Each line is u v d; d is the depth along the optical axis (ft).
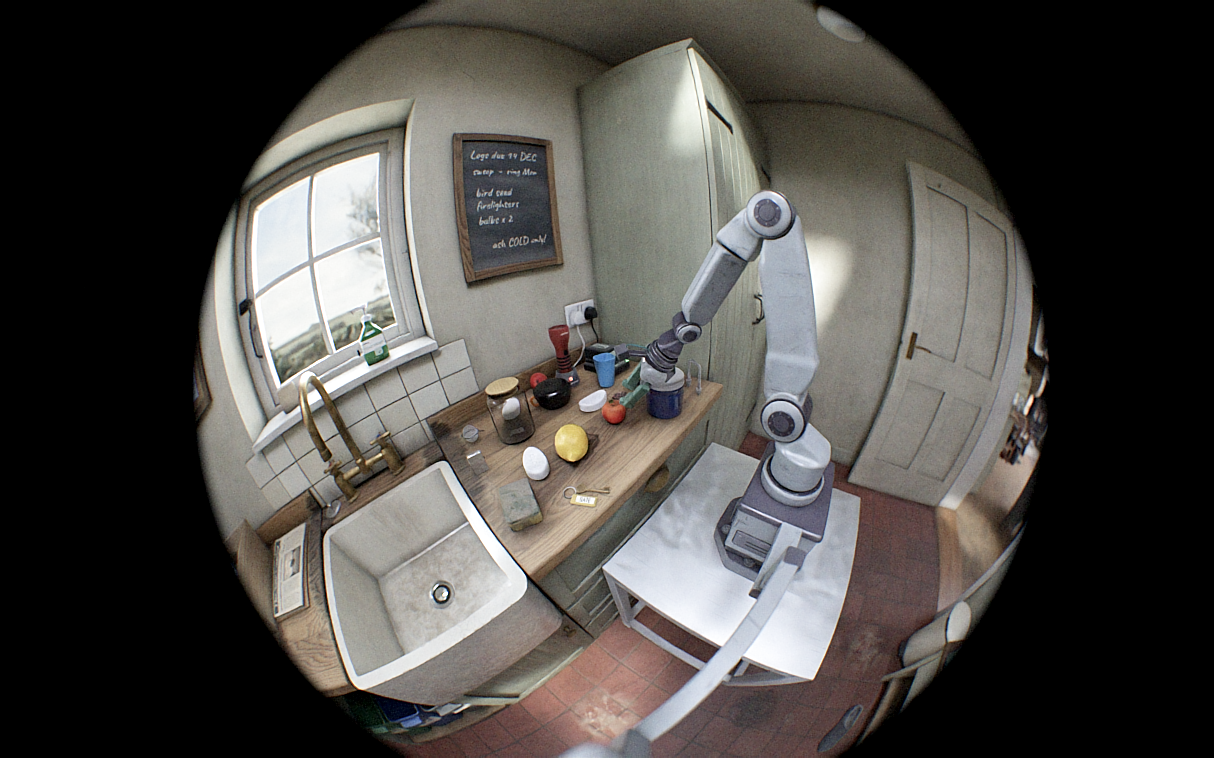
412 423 1.935
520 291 2.549
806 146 2.660
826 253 3.525
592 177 2.561
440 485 1.870
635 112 1.805
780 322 1.018
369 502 1.384
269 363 0.831
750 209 0.872
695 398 2.465
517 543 1.238
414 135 1.058
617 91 1.729
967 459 1.770
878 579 2.085
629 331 3.263
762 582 0.810
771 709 1.049
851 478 4.071
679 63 1.186
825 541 1.439
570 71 1.706
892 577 1.941
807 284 0.865
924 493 2.699
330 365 1.509
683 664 2.071
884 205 2.220
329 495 1.223
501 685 1.151
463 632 0.741
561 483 1.653
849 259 3.249
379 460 1.564
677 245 2.355
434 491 1.827
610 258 2.962
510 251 2.284
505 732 0.927
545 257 2.617
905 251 2.311
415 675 0.437
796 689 1.188
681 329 1.434
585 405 2.341
